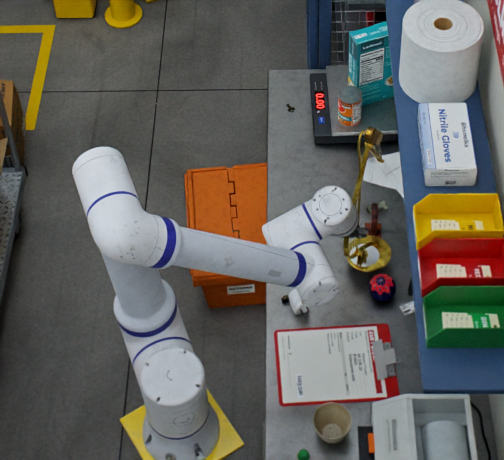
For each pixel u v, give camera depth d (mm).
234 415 4028
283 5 5531
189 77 5218
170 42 5388
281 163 3670
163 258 2510
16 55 5377
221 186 4419
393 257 3393
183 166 4846
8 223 4366
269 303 3301
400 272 3354
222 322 4297
